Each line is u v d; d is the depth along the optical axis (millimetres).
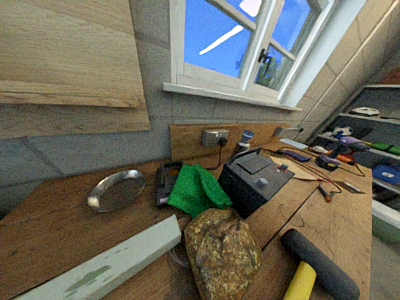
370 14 542
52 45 174
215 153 595
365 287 186
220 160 533
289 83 785
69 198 269
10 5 137
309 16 651
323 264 175
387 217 959
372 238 1024
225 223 198
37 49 170
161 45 255
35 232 200
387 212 978
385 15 592
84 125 264
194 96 375
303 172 504
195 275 156
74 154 308
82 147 308
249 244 174
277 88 824
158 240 169
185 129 393
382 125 1306
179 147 434
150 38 239
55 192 279
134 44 220
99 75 224
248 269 149
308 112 1005
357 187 469
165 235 176
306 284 164
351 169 631
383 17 598
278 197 359
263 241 237
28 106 202
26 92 142
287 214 305
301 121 1071
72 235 205
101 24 185
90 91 173
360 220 314
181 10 324
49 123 231
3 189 275
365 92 1377
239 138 614
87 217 236
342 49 624
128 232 221
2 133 206
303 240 204
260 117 661
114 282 135
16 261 165
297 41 726
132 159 414
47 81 195
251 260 159
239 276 143
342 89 1071
